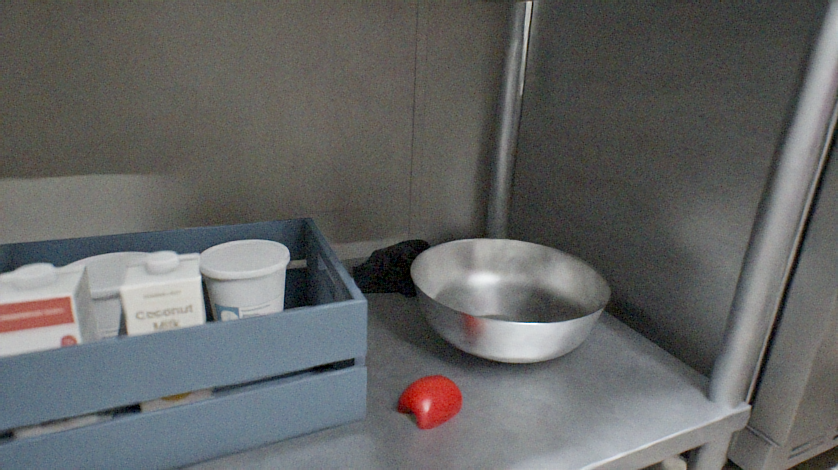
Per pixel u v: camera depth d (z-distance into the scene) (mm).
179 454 503
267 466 525
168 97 859
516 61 1034
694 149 760
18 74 765
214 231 732
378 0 955
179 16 829
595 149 951
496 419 612
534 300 861
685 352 807
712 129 730
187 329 466
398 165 1081
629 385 690
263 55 901
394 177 1086
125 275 506
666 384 696
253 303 657
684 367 738
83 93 807
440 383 619
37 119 792
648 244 856
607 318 869
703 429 624
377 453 550
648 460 592
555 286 855
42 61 772
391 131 1050
